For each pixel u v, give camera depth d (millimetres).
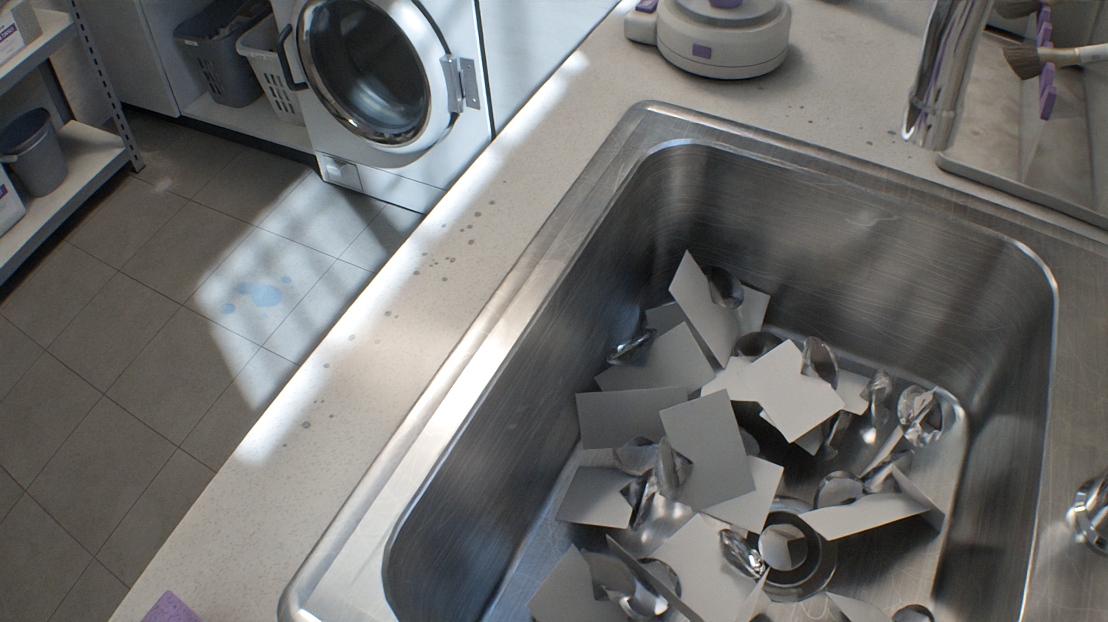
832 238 646
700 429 599
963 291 611
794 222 656
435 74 1557
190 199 2100
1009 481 488
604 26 789
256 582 412
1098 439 438
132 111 2461
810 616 555
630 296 697
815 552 588
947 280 613
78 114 2319
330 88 1766
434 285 557
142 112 2436
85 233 2040
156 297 1848
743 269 715
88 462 1526
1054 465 430
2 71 1678
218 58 2054
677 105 683
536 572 592
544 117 685
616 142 650
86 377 1685
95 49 1913
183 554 423
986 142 639
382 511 439
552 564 596
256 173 2154
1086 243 552
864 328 687
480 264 568
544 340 552
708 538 587
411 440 469
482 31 1506
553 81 723
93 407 1625
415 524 450
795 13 800
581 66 738
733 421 596
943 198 593
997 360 610
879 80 711
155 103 2253
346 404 492
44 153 1943
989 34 751
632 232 660
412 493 446
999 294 591
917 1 824
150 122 2398
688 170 670
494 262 569
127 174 2212
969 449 631
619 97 700
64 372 1697
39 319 1822
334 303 1802
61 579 1338
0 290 1908
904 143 645
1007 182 591
